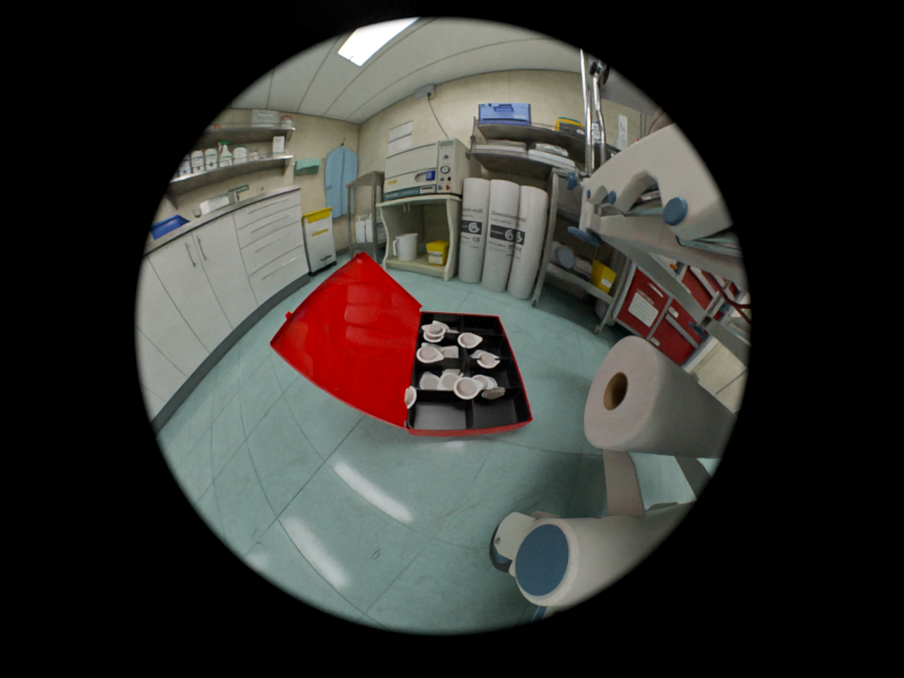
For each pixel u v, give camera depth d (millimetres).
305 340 182
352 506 120
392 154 480
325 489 129
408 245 916
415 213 1049
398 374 321
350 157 774
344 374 220
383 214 802
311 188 721
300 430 229
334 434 261
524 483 185
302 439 211
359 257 399
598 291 472
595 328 586
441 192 588
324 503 96
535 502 132
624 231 77
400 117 430
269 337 471
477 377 408
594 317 726
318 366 185
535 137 275
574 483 132
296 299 768
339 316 265
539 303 774
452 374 419
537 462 222
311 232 834
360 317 312
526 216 534
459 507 157
